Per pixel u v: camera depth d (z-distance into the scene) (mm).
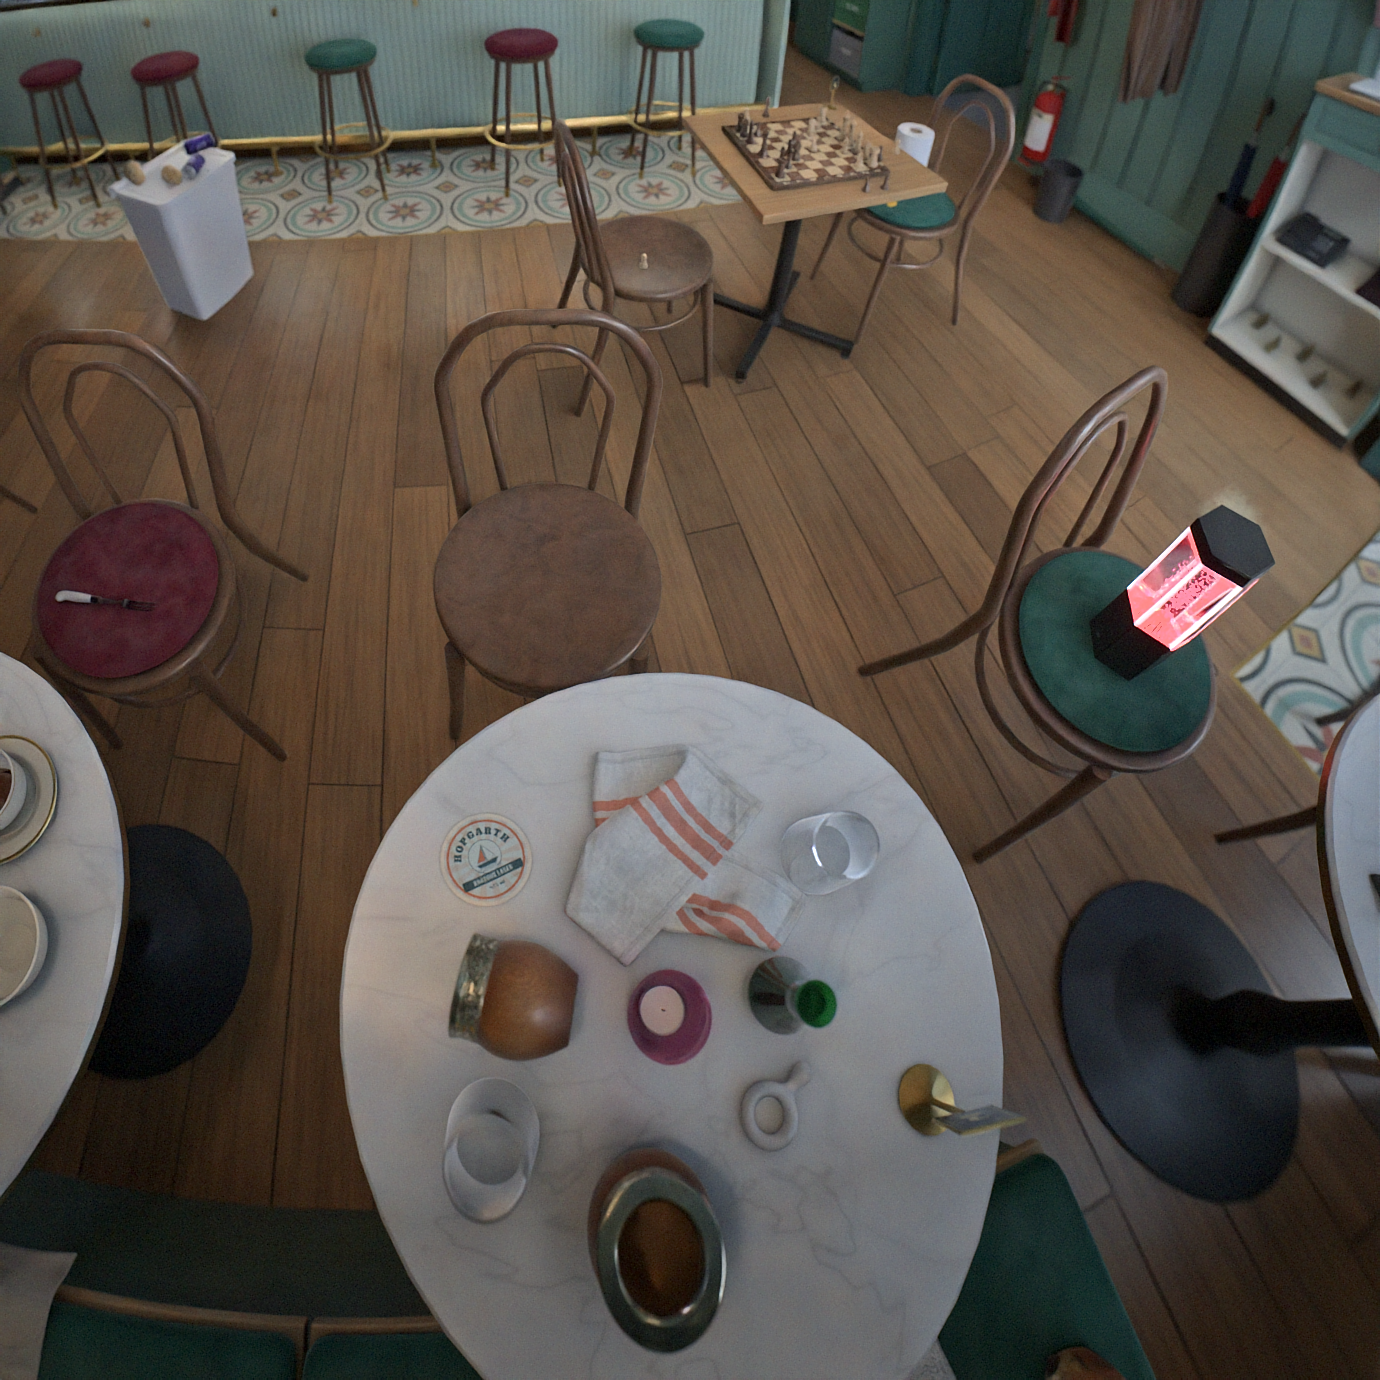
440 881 302
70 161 2941
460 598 814
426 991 211
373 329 2052
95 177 3084
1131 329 1556
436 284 2293
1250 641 567
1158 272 1775
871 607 987
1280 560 678
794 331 1854
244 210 2803
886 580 1041
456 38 3178
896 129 3284
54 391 1645
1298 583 610
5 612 927
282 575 1168
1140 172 1991
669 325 1624
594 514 964
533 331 2030
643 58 3021
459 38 3177
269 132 3254
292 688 905
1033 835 452
